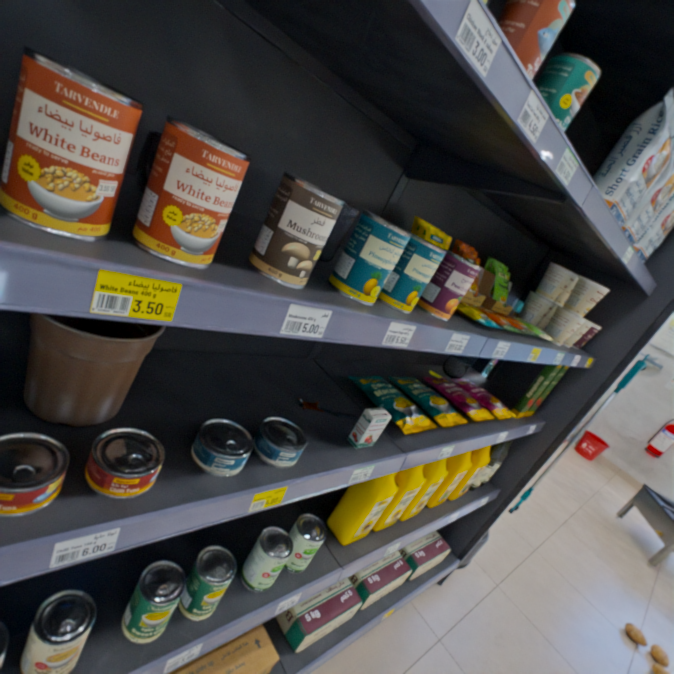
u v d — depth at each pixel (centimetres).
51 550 41.6
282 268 45.0
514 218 131.2
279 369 96.8
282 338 100.3
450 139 73.1
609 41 89.3
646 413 438.6
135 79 54.7
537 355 102.8
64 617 56.7
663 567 308.2
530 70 48.8
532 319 132.5
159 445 53.9
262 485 61.4
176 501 52.1
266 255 44.9
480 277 118.5
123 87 54.4
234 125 65.5
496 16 83.7
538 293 131.8
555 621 203.2
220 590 71.9
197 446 58.9
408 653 152.2
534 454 164.7
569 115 59.1
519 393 170.3
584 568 257.3
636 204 95.4
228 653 101.9
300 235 43.7
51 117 26.6
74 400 52.4
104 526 44.9
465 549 181.3
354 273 53.7
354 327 50.6
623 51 90.1
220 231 37.8
